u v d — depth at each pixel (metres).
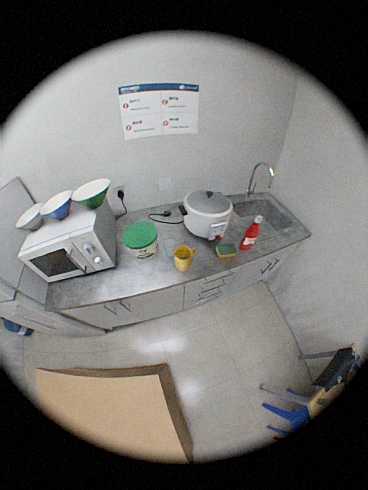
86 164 0.599
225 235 0.798
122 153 0.636
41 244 0.410
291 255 1.095
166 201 0.986
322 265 0.768
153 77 0.357
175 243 0.759
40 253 0.416
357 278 0.458
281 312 1.279
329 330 0.654
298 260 1.019
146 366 0.990
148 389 0.543
